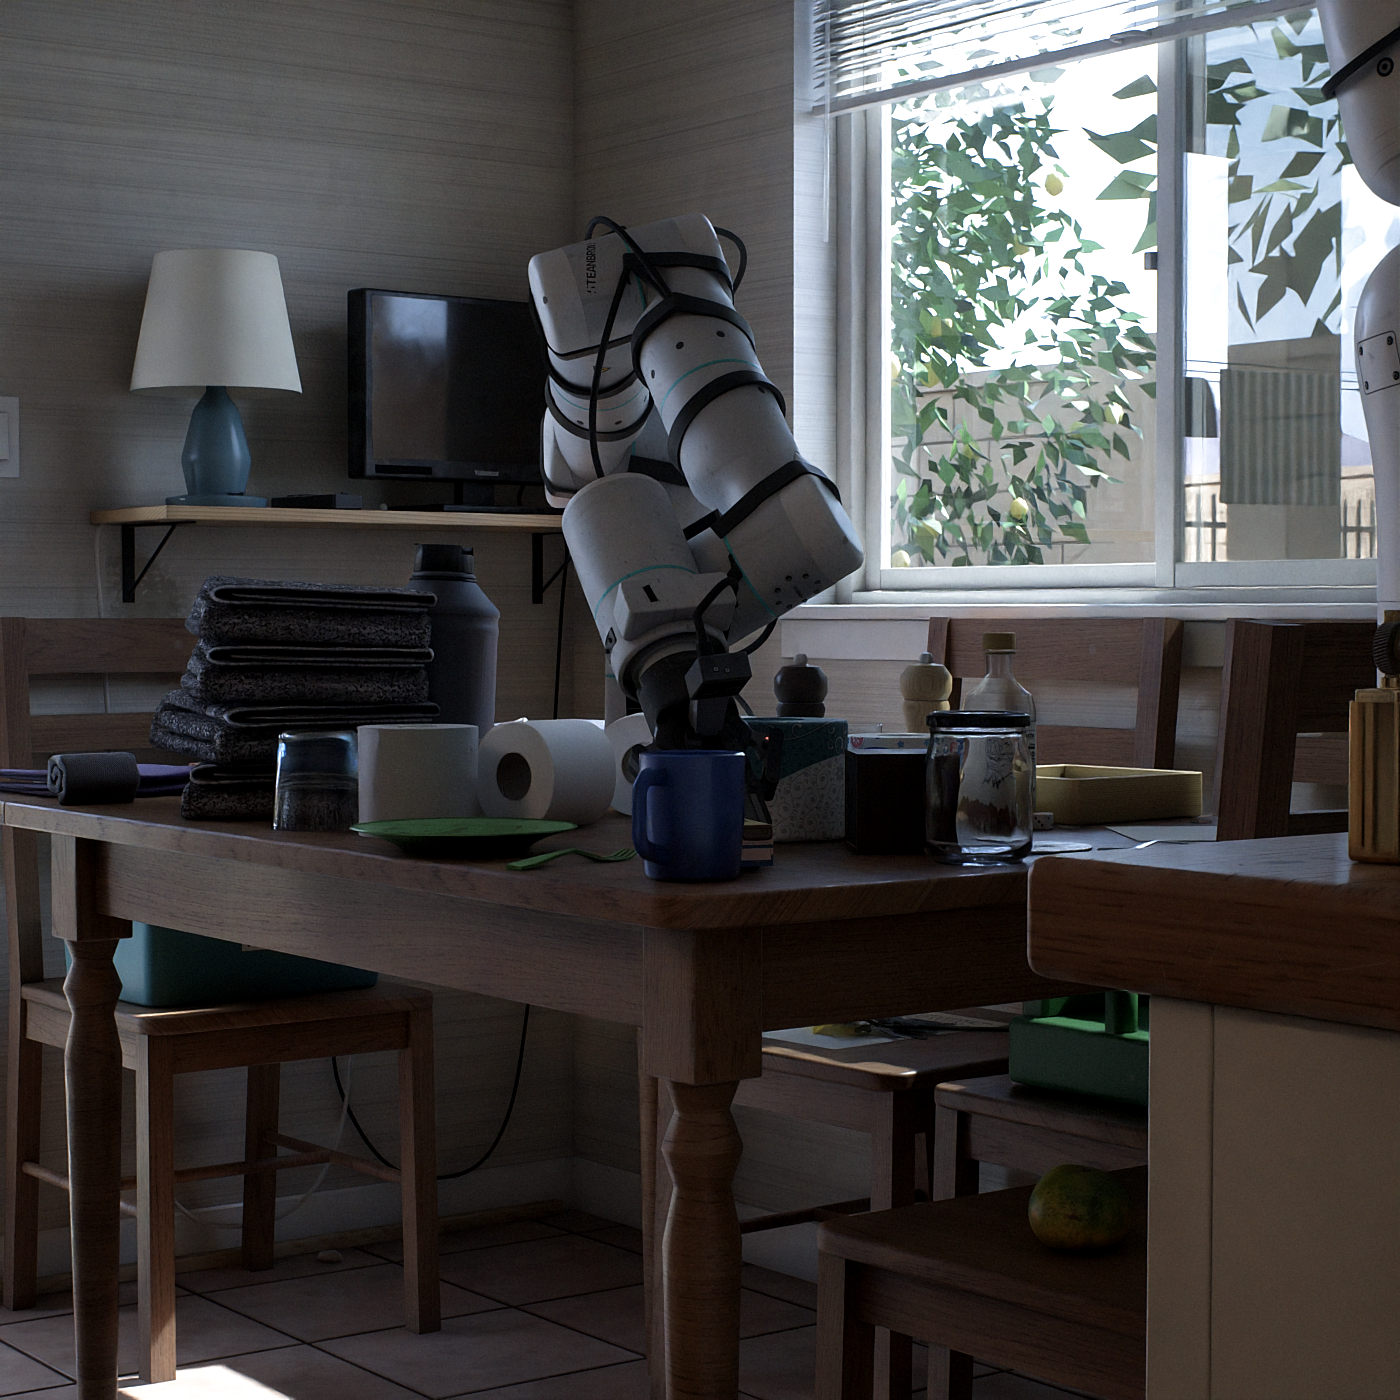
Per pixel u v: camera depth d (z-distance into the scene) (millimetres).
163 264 3756
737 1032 2046
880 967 2157
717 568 2386
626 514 2340
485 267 4249
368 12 4112
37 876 3705
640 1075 3400
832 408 3950
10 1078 3711
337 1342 3570
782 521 2373
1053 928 606
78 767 2905
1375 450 1151
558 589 4346
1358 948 537
